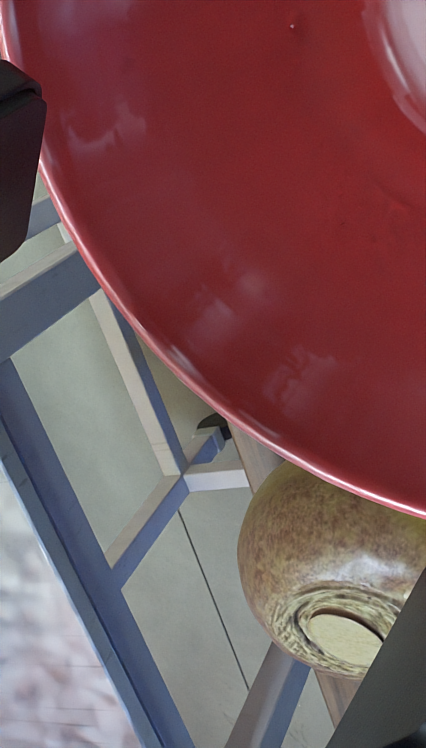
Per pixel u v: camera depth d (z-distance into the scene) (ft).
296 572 1.119
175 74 0.904
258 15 0.976
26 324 1.690
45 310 1.748
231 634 5.363
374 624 1.108
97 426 4.943
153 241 0.865
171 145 0.903
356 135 1.073
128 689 1.812
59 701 1.866
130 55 0.852
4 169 0.362
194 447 4.200
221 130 0.956
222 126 0.957
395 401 0.905
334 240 1.015
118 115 0.846
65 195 0.790
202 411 4.610
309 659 1.220
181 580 5.297
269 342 0.905
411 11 1.041
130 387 3.832
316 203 1.023
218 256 0.919
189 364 0.837
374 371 0.929
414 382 0.927
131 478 5.040
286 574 1.128
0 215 0.386
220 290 0.903
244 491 4.768
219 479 3.896
